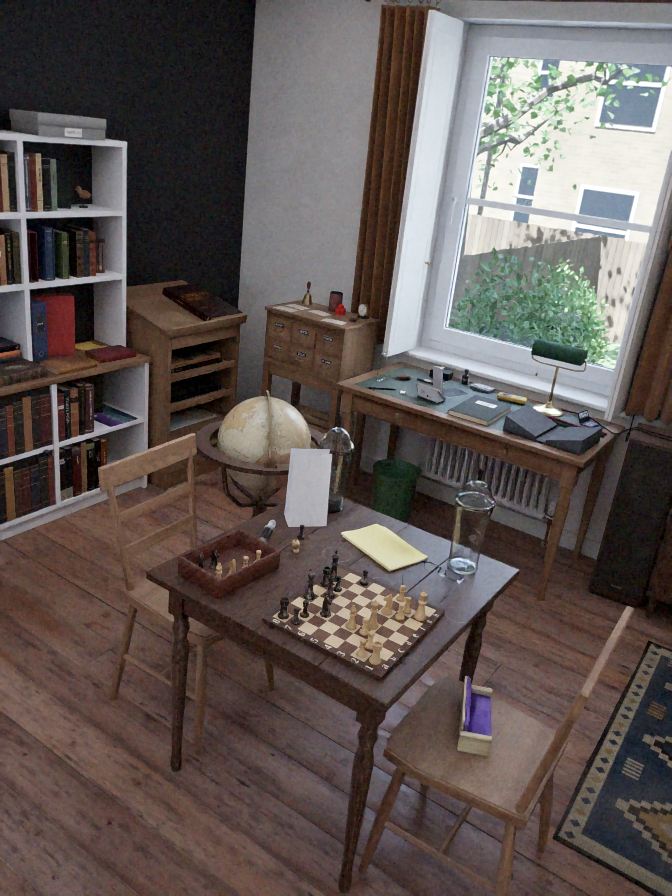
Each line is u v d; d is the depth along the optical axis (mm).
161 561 3545
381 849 2247
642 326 3474
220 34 4193
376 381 3975
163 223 4267
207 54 4161
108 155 3691
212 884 2086
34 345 3552
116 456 4268
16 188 3271
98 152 3724
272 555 2179
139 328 3976
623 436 3787
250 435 2746
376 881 2149
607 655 1759
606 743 2750
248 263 4858
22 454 3479
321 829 2289
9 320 3553
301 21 4202
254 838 2234
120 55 3722
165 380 3966
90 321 4057
